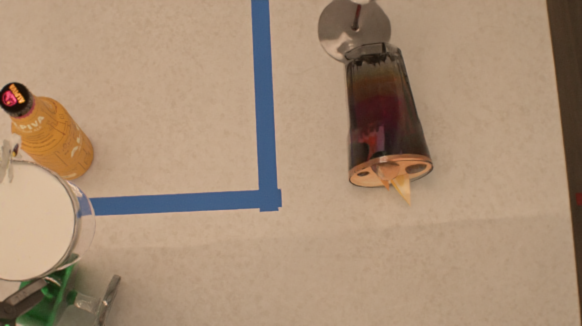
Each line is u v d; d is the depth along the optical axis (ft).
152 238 3.327
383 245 3.323
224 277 3.301
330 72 3.445
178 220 3.340
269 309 3.280
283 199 3.355
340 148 3.390
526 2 3.500
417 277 3.301
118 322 3.270
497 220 3.340
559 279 3.299
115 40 3.469
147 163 3.379
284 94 3.429
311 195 3.357
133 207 3.348
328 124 3.408
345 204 3.351
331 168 3.376
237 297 3.287
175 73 3.444
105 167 3.377
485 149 3.390
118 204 3.350
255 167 3.377
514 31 3.478
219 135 3.399
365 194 3.358
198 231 3.332
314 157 3.384
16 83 2.661
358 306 3.282
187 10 3.492
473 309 3.279
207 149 3.389
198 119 3.411
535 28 3.480
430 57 3.457
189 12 3.490
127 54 3.459
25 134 2.850
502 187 3.363
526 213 3.345
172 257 3.314
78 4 3.497
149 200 3.353
